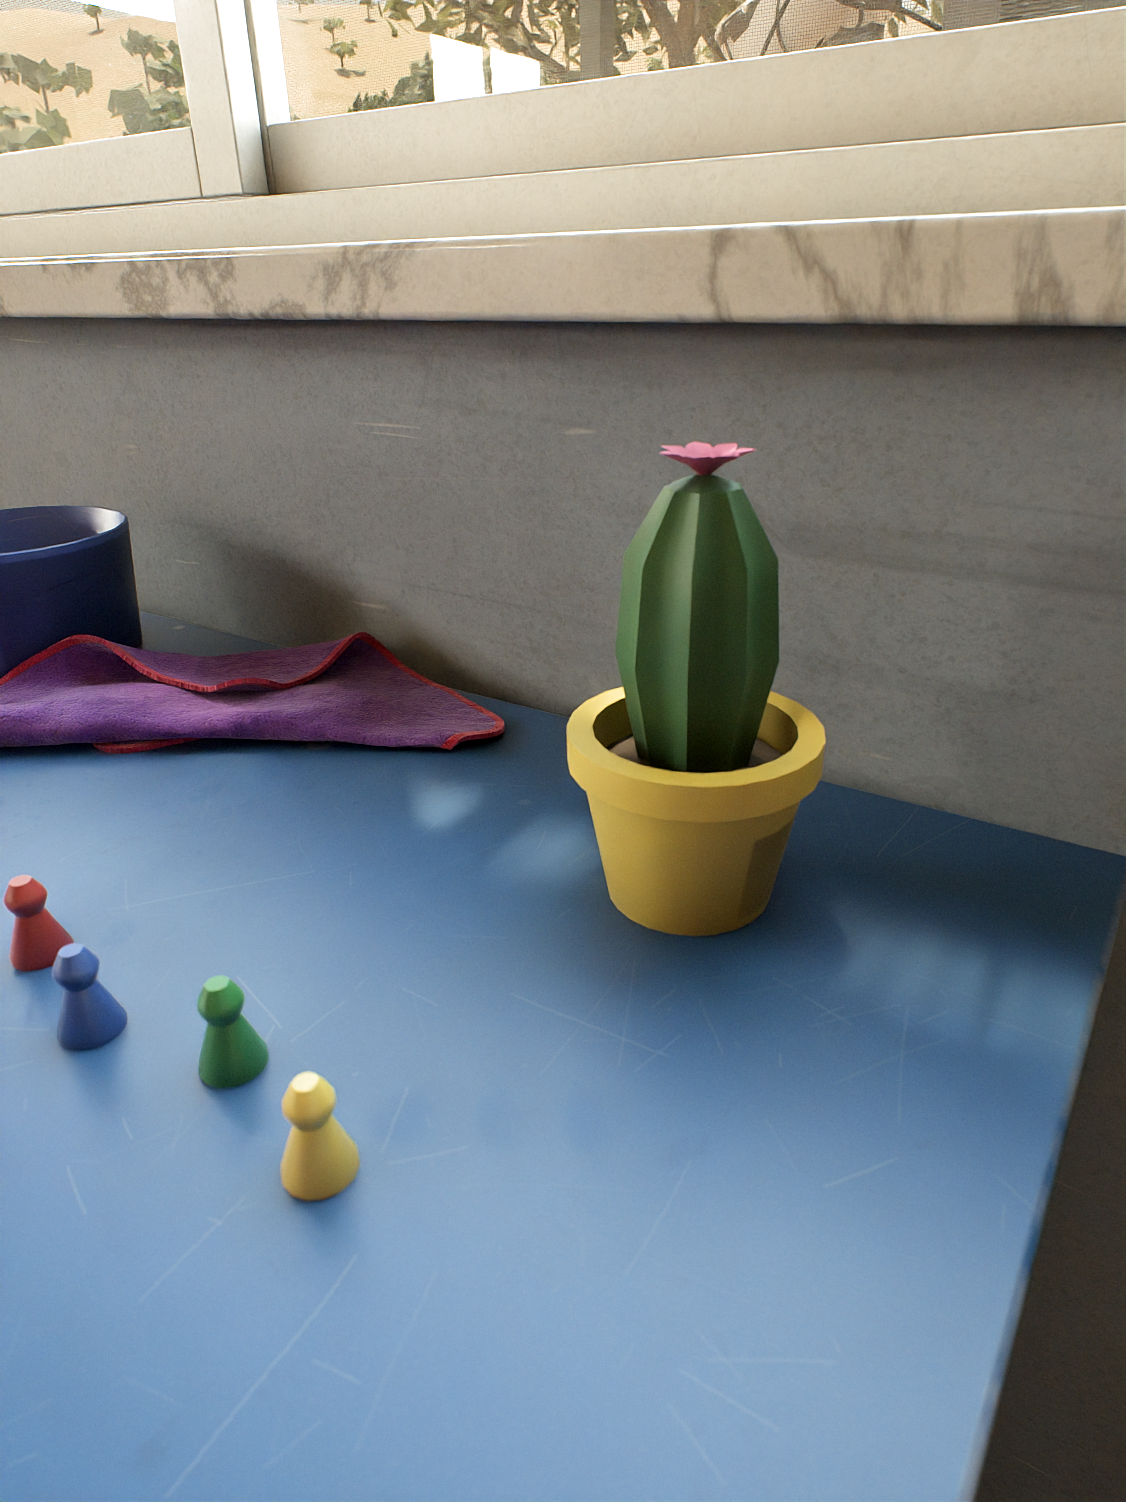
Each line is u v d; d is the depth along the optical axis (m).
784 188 0.438
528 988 0.288
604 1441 0.176
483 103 0.535
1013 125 0.410
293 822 0.378
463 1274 0.206
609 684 0.470
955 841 0.356
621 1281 0.204
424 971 0.296
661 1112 0.244
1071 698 0.357
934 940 0.304
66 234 0.714
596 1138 0.237
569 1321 0.196
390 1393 0.184
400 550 0.512
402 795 0.396
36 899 0.295
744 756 0.302
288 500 0.545
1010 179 0.391
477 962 0.299
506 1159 0.232
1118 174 0.372
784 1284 0.202
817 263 0.312
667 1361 0.188
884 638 0.387
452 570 0.498
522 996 0.285
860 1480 0.169
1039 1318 0.471
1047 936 0.305
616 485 0.427
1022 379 0.327
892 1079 0.253
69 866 0.353
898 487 0.362
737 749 0.299
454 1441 0.176
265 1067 0.261
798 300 0.319
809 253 0.312
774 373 0.372
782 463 0.383
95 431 0.618
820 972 0.292
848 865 0.343
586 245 0.352
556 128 0.518
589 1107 0.246
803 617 0.402
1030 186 0.389
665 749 0.296
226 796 0.398
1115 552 0.332
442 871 0.345
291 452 0.529
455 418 0.461
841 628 0.395
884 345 0.347
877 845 0.355
